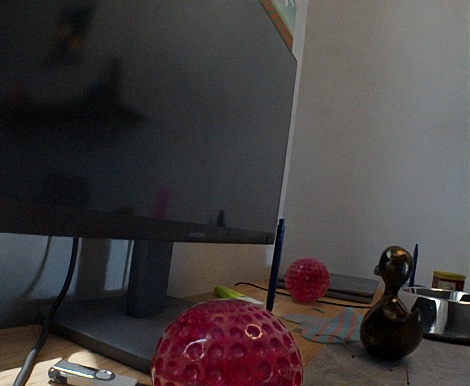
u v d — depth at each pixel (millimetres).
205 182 399
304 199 1189
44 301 401
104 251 491
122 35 258
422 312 521
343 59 1188
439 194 1029
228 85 422
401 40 1117
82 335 305
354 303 746
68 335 312
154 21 289
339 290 775
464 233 987
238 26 428
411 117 1084
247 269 980
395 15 1131
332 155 1170
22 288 372
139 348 297
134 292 386
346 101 1170
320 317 569
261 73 508
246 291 733
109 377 236
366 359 381
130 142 284
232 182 460
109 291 506
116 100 263
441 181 1030
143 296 389
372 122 1131
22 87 190
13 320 361
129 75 272
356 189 1129
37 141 206
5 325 352
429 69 1073
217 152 416
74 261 368
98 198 259
